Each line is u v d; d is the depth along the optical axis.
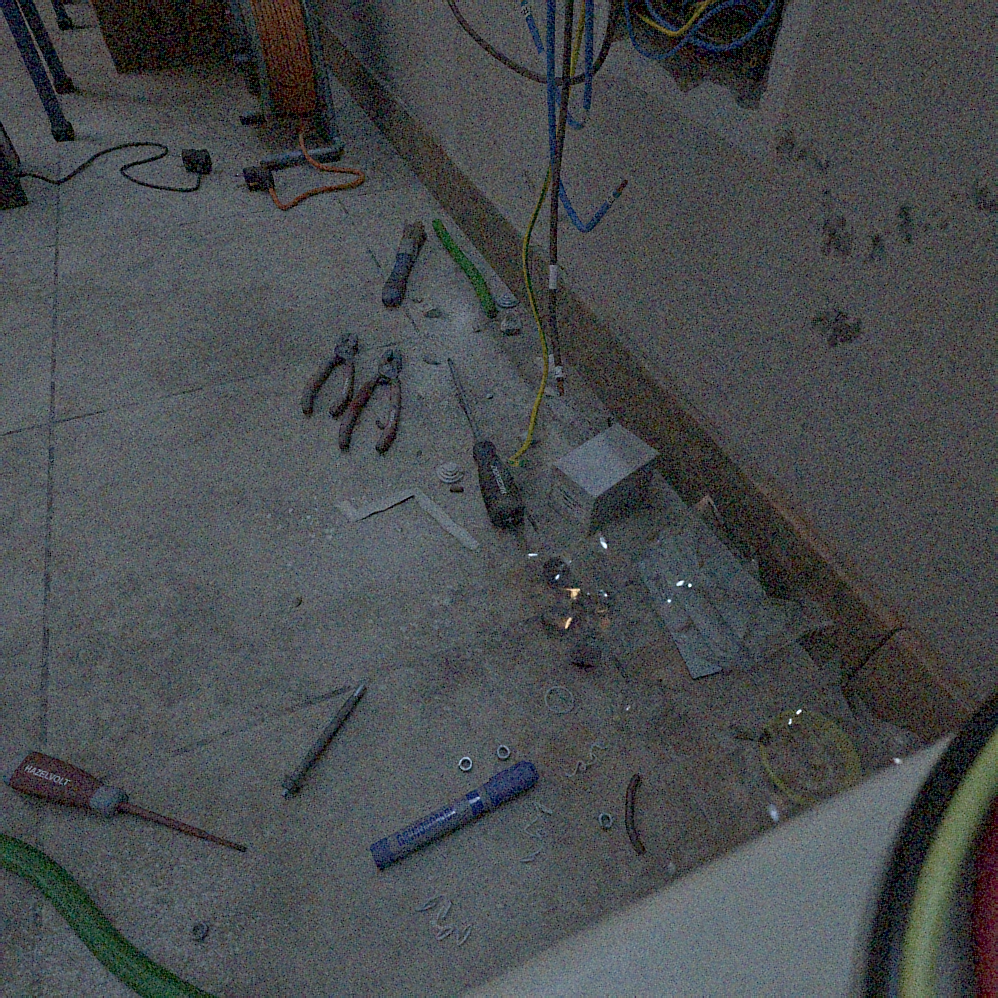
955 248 0.360
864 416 0.448
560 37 0.655
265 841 0.458
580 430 0.745
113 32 1.498
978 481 0.386
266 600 0.589
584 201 0.704
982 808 0.083
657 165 0.574
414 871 0.447
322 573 0.610
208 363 0.818
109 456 0.707
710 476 0.616
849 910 0.084
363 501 0.669
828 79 0.400
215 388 0.786
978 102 0.328
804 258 0.456
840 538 0.502
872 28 0.366
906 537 0.445
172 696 0.528
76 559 0.616
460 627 0.574
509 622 0.578
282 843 0.457
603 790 0.484
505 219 0.882
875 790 0.095
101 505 0.661
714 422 0.606
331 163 1.227
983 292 0.353
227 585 0.599
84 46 1.694
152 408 0.760
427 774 0.490
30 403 0.763
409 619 0.578
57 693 0.528
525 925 0.427
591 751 0.501
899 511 0.444
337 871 0.446
